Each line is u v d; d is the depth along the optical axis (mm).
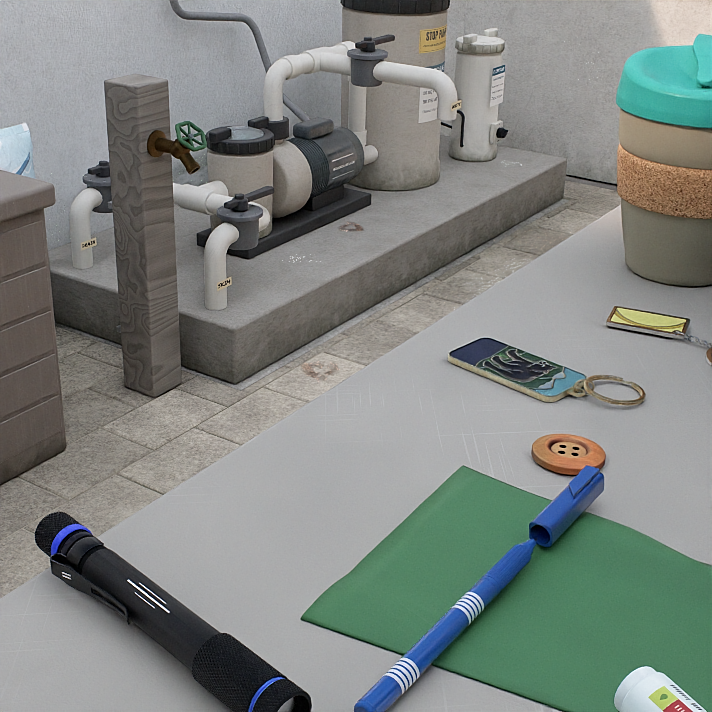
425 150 3399
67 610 376
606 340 581
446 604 382
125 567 374
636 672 327
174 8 3001
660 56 645
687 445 486
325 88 3721
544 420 503
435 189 3436
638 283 653
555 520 409
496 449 479
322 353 2712
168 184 2344
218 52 3243
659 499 447
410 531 420
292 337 2687
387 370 543
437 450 477
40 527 397
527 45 4018
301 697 328
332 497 442
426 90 3316
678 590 392
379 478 455
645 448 482
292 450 474
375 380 534
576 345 574
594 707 340
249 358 2563
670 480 460
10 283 2037
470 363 545
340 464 464
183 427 2372
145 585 365
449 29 4166
